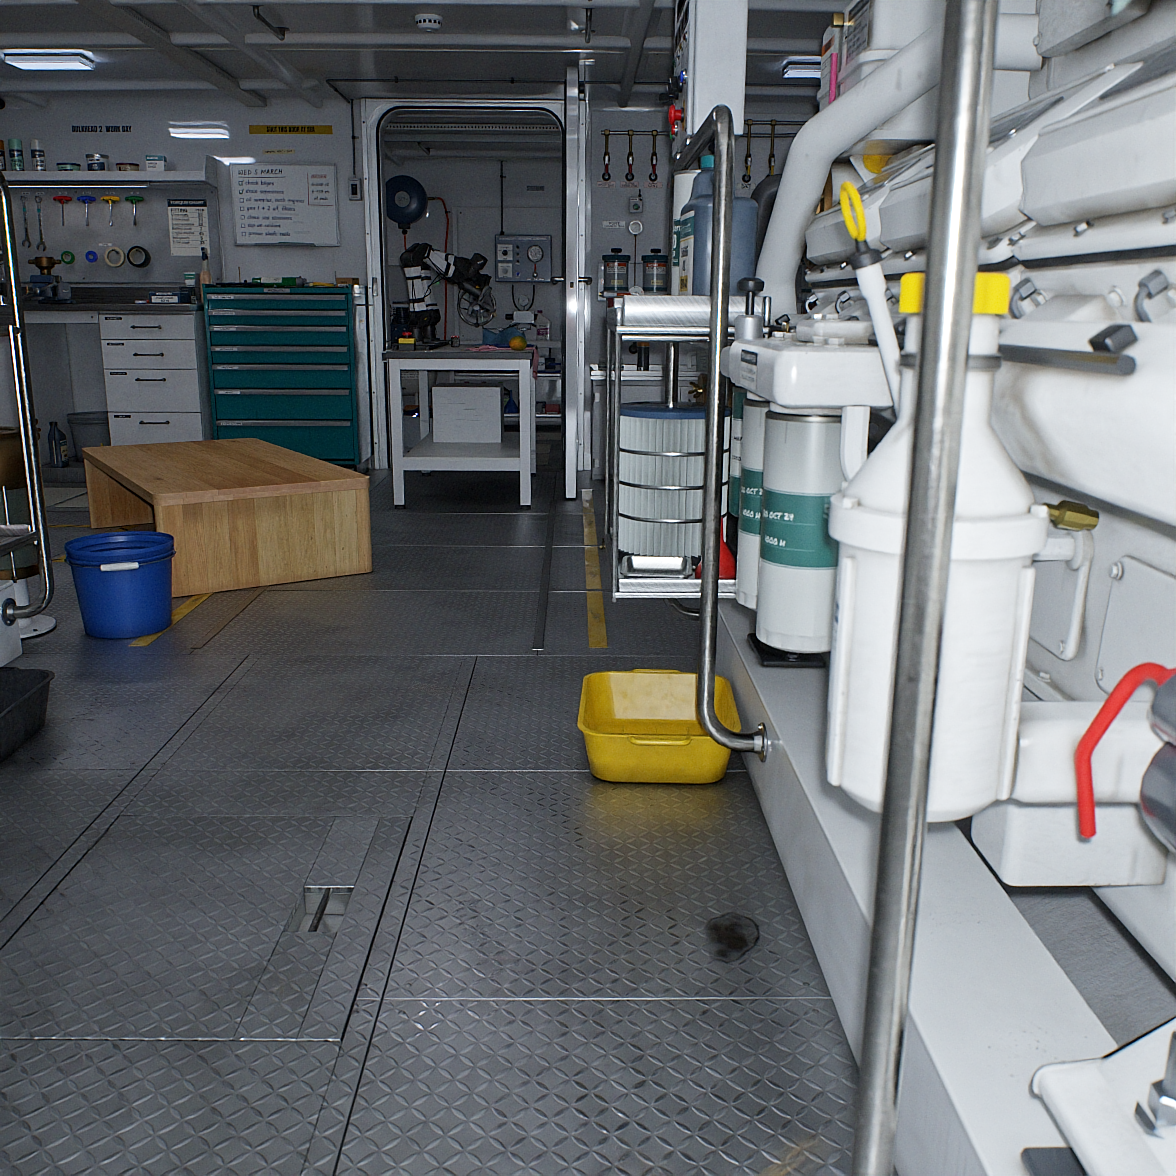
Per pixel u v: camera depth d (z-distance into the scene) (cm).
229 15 405.7
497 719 244.0
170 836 188.5
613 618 324.3
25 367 263.6
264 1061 132.3
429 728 238.4
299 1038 136.6
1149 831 117.0
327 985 147.5
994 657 87.5
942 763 88.9
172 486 348.3
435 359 481.0
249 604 336.2
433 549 414.7
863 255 106.2
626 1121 123.1
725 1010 143.0
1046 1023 108.8
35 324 563.6
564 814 198.4
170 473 375.3
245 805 200.6
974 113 65.6
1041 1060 103.3
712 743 207.3
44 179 560.9
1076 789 93.4
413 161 808.3
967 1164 95.6
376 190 583.8
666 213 588.4
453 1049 134.9
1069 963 193.8
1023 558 87.0
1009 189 114.2
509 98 567.7
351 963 152.5
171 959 152.9
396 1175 115.0
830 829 149.7
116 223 584.2
